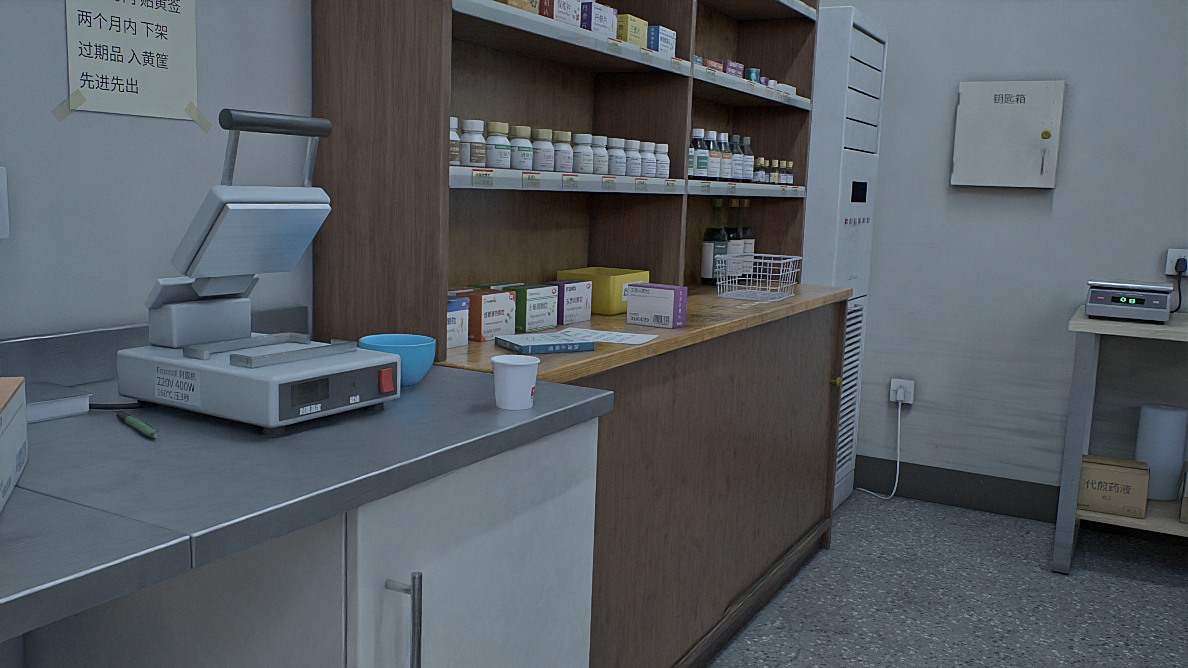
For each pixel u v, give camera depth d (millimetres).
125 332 1402
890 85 3778
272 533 887
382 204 1637
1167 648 2673
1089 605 2940
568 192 2428
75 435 1095
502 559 1268
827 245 3381
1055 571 3185
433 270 1603
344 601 1041
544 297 2015
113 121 1373
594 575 1851
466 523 1189
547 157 1897
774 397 2715
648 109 2419
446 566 1163
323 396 1160
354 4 1618
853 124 3440
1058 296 3587
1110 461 3225
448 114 1575
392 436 1143
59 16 1291
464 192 2063
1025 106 3501
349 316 1697
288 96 1642
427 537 1125
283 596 1080
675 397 2095
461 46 2004
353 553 1029
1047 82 3461
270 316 1632
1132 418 3520
